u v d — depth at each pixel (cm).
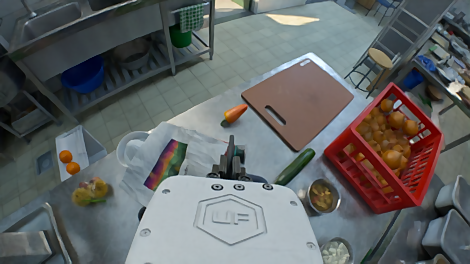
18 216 40.5
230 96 70.7
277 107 68.5
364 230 49.3
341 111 72.8
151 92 176.3
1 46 79.6
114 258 40.5
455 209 45.5
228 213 9.9
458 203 45.1
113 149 143.6
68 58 107.0
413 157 60.4
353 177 54.4
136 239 7.6
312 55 90.1
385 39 196.9
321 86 77.0
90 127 151.2
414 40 167.9
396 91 60.9
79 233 42.0
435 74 112.6
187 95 177.8
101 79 152.7
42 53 92.0
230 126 64.2
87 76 160.1
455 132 196.0
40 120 131.8
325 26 282.6
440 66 117.8
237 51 218.1
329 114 69.5
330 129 67.5
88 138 121.5
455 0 112.6
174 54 182.9
